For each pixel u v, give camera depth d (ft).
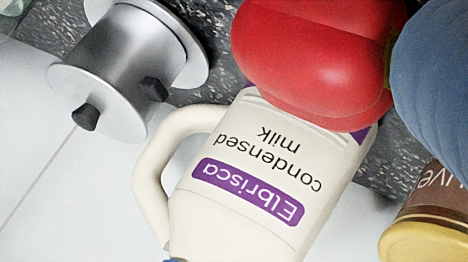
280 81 1.431
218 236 1.686
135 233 2.196
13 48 2.544
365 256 2.077
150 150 1.834
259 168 1.736
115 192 2.261
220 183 1.729
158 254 2.159
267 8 1.468
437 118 0.240
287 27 1.427
